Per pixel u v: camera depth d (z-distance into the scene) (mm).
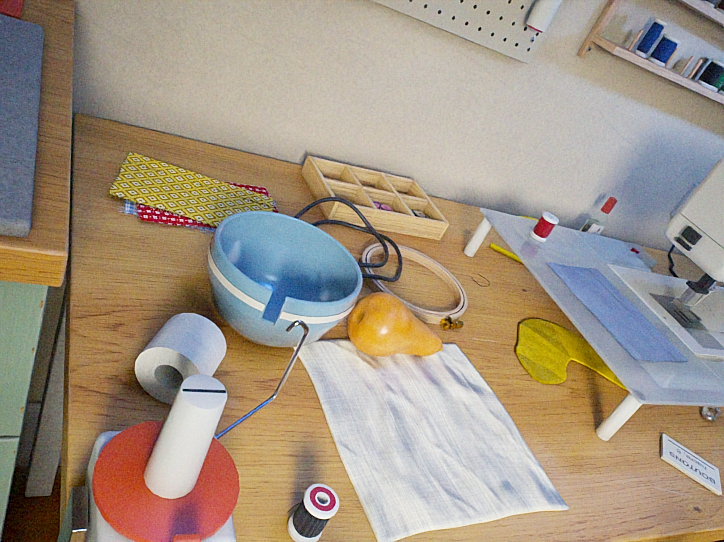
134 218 677
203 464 395
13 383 452
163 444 349
